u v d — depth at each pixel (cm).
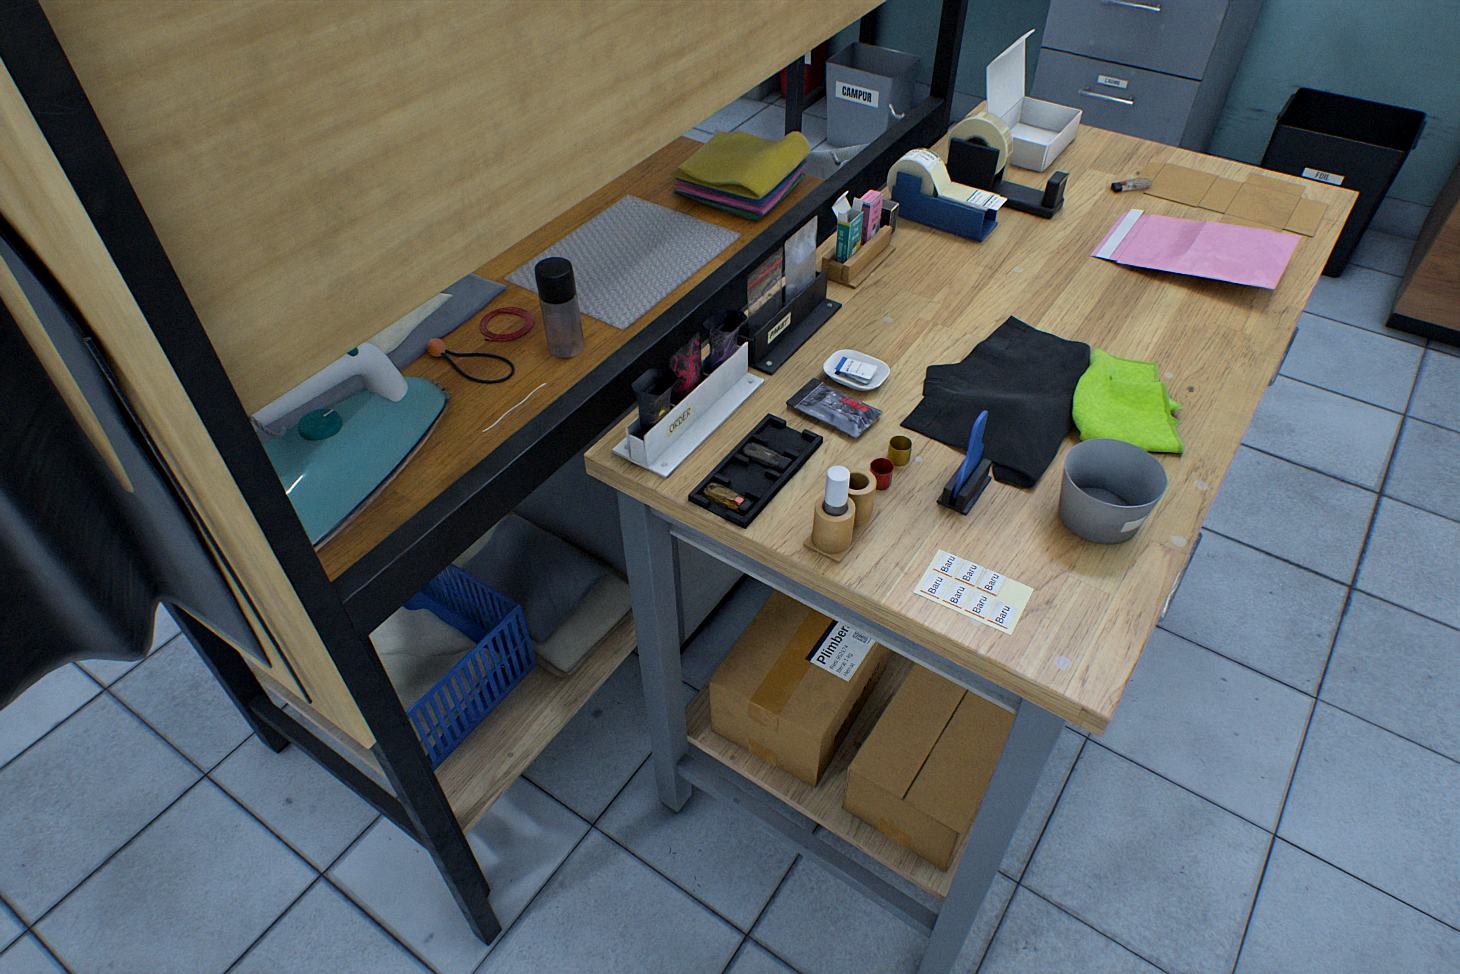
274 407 87.3
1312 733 163.7
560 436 103.7
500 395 109.0
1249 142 278.3
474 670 149.9
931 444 99.1
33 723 169.7
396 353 114.1
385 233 77.1
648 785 159.1
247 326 70.2
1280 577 187.1
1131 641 81.6
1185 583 186.5
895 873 148.2
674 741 139.5
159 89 58.7
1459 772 158.4
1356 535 194.3
